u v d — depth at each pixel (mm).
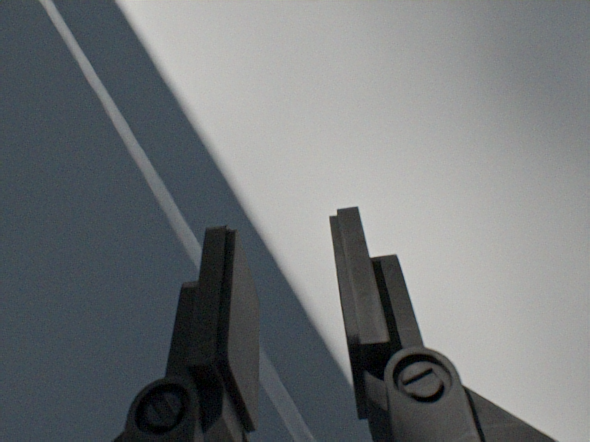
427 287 284
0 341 287
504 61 310
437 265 286
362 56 314
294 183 299
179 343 101
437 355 84
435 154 300
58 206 302
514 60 310
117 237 297
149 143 308
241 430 101
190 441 79
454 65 310
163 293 289
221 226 115
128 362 282
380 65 312
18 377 283
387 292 103
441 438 73
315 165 301
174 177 303
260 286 288
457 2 319
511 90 306
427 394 79
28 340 287
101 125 311
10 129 313
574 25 312
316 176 300
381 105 307
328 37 317
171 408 85
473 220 291
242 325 107
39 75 319
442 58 312
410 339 93
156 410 86
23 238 299
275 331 282
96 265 294
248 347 110
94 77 318
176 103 312
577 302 280
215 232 114
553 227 288
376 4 321
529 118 302
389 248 289
